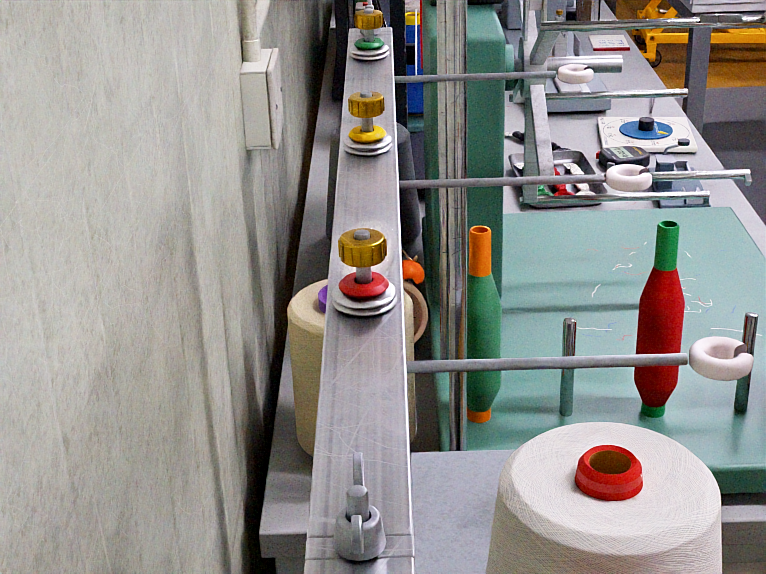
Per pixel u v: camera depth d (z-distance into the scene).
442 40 1.097
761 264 1.452
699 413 1.164
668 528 0.608
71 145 0.568
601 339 1.300
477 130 1.285
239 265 1.171
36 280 0.509
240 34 1.236
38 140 0.515
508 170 1.881
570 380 1.146
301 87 2.066
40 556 0.501
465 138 0.953
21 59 0.495
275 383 1.481
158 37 0.792
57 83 0.548
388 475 0.359
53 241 0.534
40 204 0.516
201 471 0.912
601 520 0.617
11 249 0.475
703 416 1.159
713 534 0.625
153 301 0.750
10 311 0.471
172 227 0.822
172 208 0.824
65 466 0.545
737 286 1.402
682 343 1.287
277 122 1.248
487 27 1.267
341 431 0.381
